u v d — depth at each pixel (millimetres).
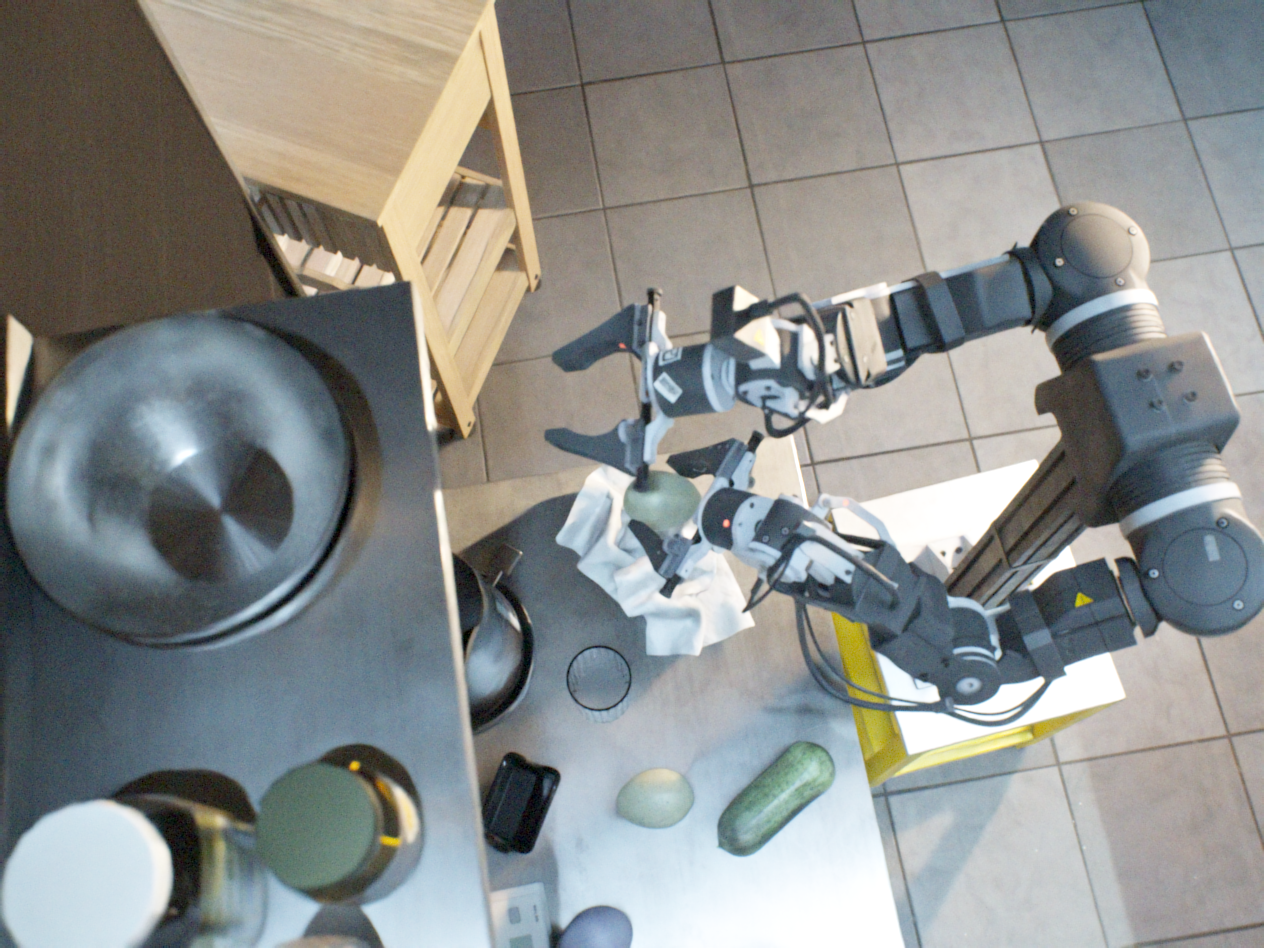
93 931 596
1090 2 2734
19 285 905
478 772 1331
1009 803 2180
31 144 966
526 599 1392
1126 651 2264
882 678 1795
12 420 832
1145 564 1090
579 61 2713
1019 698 1769
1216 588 1059
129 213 1169
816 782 1273
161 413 808
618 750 1335
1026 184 2587
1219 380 1095
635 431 1013
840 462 2395
